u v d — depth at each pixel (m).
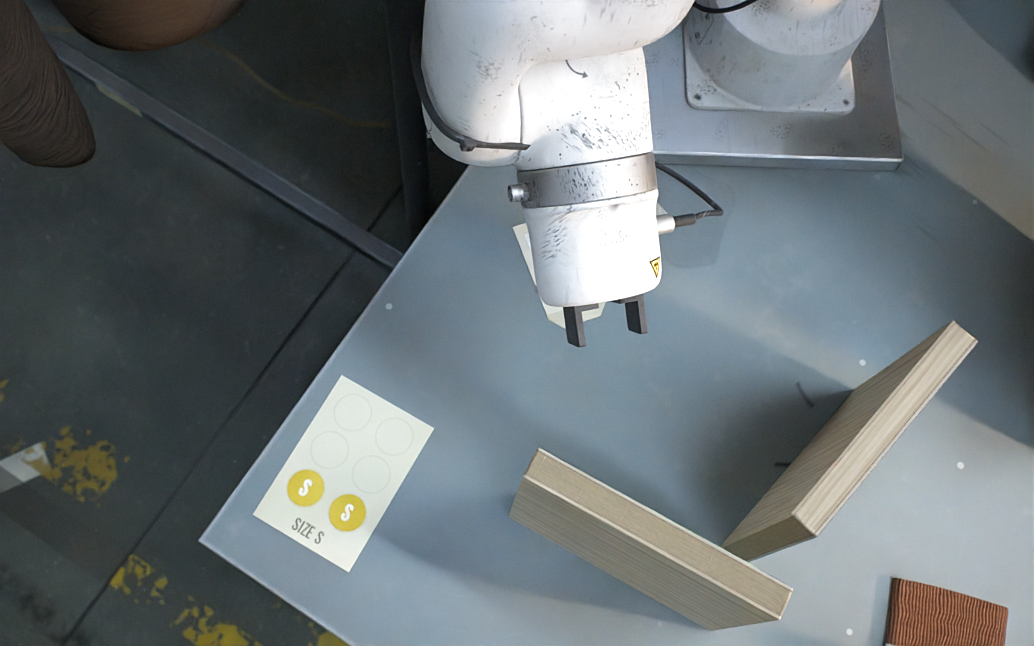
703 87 0.782
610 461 0.710
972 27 0.841
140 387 1.581
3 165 1.687
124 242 1.655
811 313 0.753
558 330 0.738
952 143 0.805
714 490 0.707
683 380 0.731
